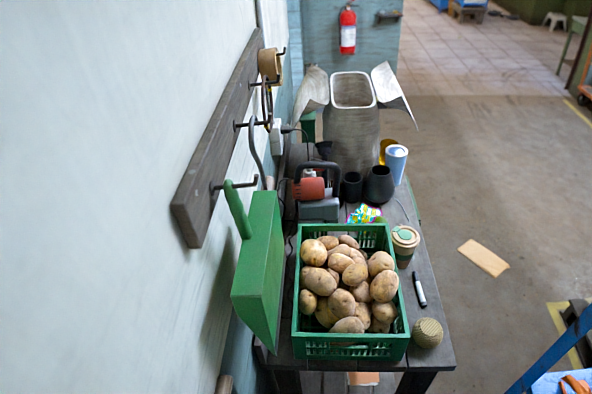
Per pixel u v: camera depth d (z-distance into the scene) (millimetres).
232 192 529
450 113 3600
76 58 263
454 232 2381
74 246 263
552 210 2450
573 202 2491
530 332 1788
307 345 922
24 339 207
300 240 1117
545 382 757
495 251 2226
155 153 402
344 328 902
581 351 1644
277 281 682
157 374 390
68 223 257
